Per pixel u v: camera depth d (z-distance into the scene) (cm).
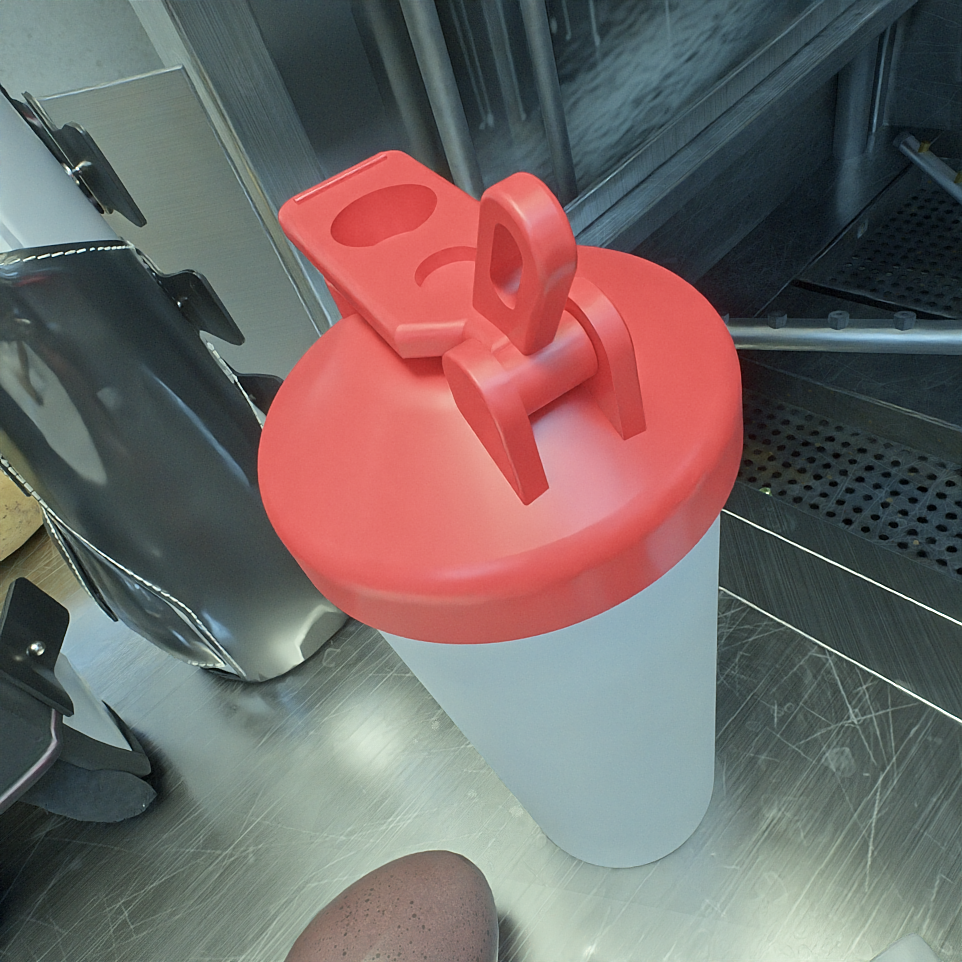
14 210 22.0
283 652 34.5
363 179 17.1
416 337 13.0
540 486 12.9
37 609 29.8
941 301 68.2
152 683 37.5
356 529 13.8
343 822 30.7
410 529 13.4
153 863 31.6
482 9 47.7
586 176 59.5
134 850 32.2
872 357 62.1
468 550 13.1
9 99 27.0
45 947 30.7
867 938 24.6
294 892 29.5
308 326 45.8
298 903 29.2
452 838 29.3
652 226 55.6
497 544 13.0
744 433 63.7
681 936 25.6
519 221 9.6
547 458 13.2
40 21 50.7
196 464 28.4
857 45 64.7
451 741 31.8
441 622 13.8
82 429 25.5
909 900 25.0
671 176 56.3
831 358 63.1
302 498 14.7
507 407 11.7
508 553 12.9
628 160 54.9
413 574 13.3
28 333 23.2
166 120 37.6
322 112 43.2
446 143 47.4
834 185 78.5
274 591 32.3
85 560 30.6
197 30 35.2
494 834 29.0
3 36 49.9
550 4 51.0
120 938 30.1
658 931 25.9
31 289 22.7
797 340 57.1
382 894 23.4
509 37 49.8
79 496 27.2
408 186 16.5
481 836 29.1
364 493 13.9
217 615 31.3
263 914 29.3
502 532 13.0
